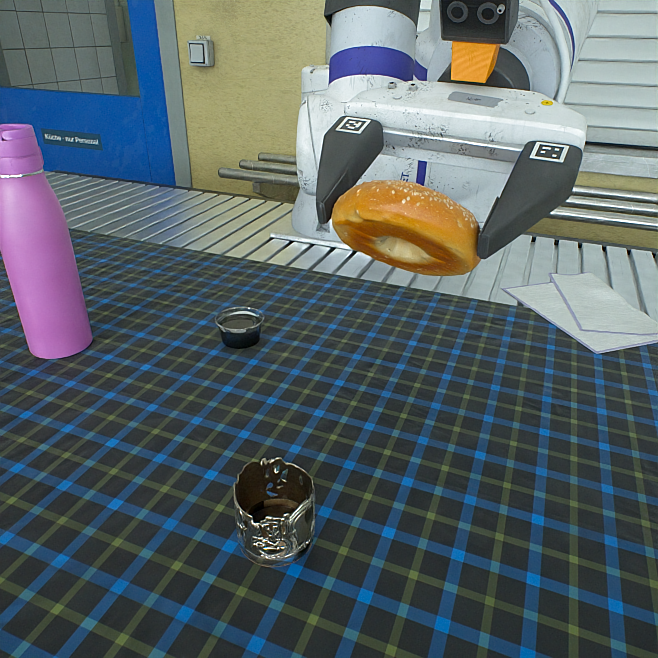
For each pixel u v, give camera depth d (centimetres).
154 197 127.4
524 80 36.7
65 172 148.4
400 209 27.2
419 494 47.4
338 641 36.0
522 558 41.8
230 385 61.3
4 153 54.7
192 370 63.8
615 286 87.1
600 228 153.3
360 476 49.2
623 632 36.8
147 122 195.8
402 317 76.4
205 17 169.4
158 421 55.5
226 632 36.4
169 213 116.8
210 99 181.1
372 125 35.6
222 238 104.6
